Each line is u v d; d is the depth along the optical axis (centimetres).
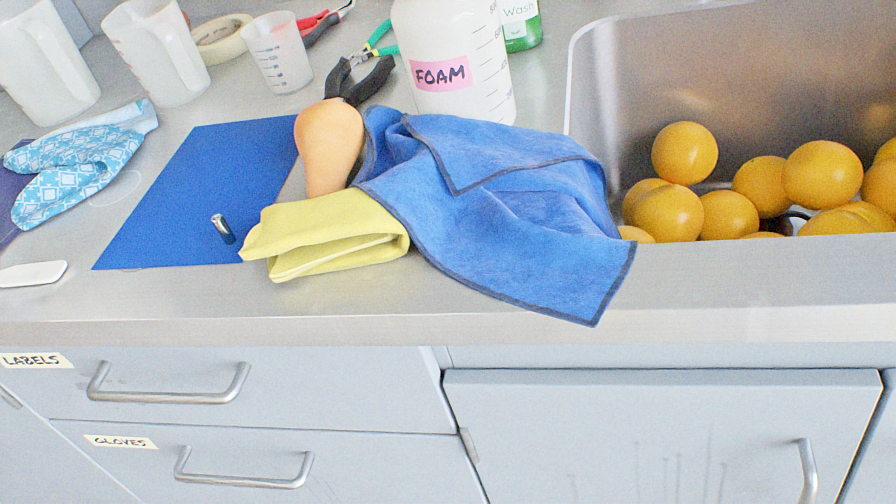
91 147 75.8
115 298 58.3
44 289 61.8
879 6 68.2
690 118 81.1
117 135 78.8
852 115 77.0
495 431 61.8
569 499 69.6
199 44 95.0
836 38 71.3
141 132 77.9
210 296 55.4
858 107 76.2
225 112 79.3
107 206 70.1
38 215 70.3
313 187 58.2
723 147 83.1
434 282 50.5
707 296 43.6
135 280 59.5
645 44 75.7
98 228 67.3
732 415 53.7
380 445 67.8
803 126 79.2
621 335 46.5
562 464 64.3
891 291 40.6
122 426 75.3
